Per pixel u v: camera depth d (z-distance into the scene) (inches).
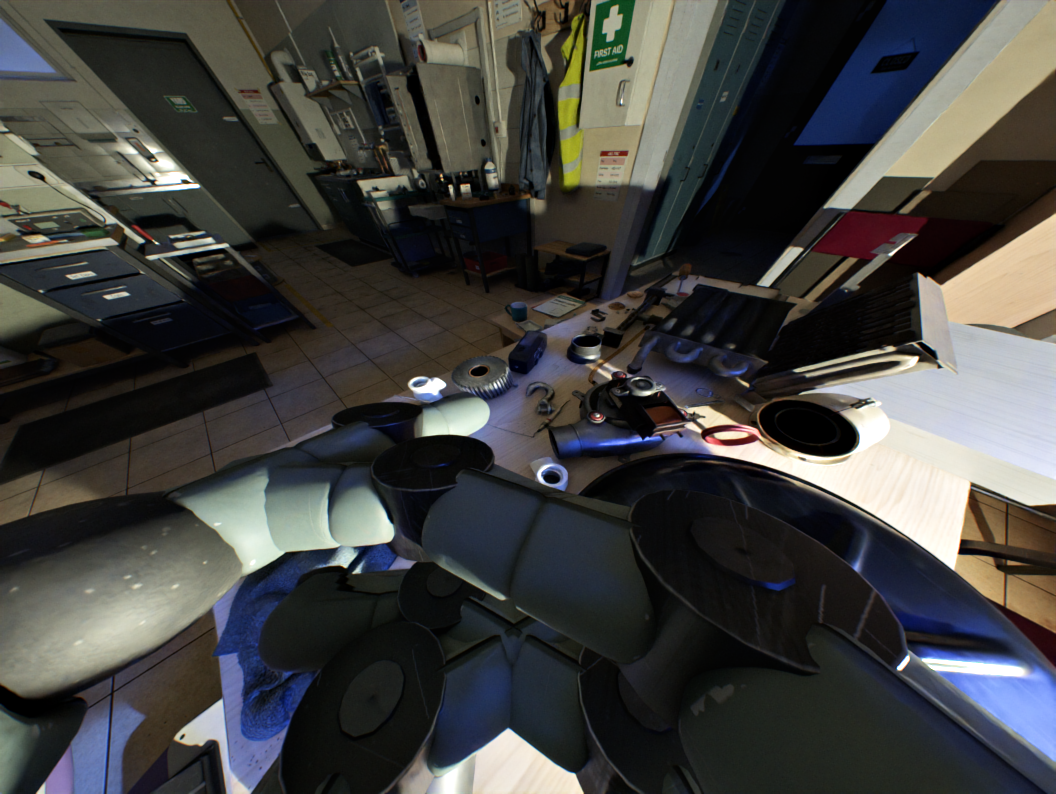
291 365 66.53
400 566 11.49
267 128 136.03
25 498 42.76
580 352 20.22
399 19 68.60
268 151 140.95
